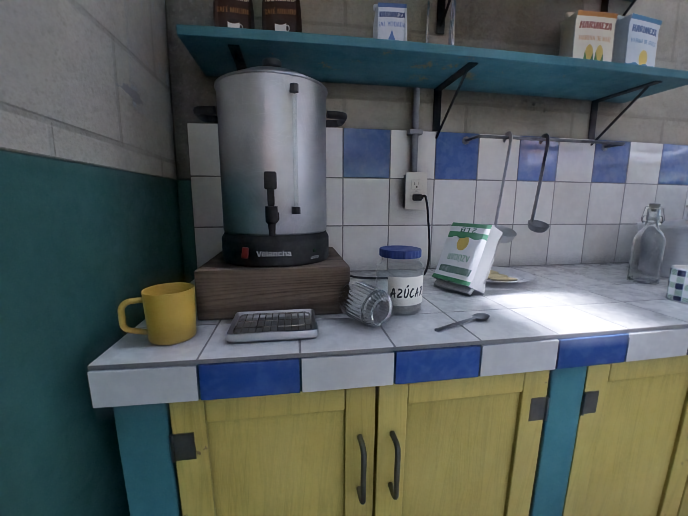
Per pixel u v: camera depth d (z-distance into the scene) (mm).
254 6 884
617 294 793
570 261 1171
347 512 590
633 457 693
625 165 1139
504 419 618
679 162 1173
